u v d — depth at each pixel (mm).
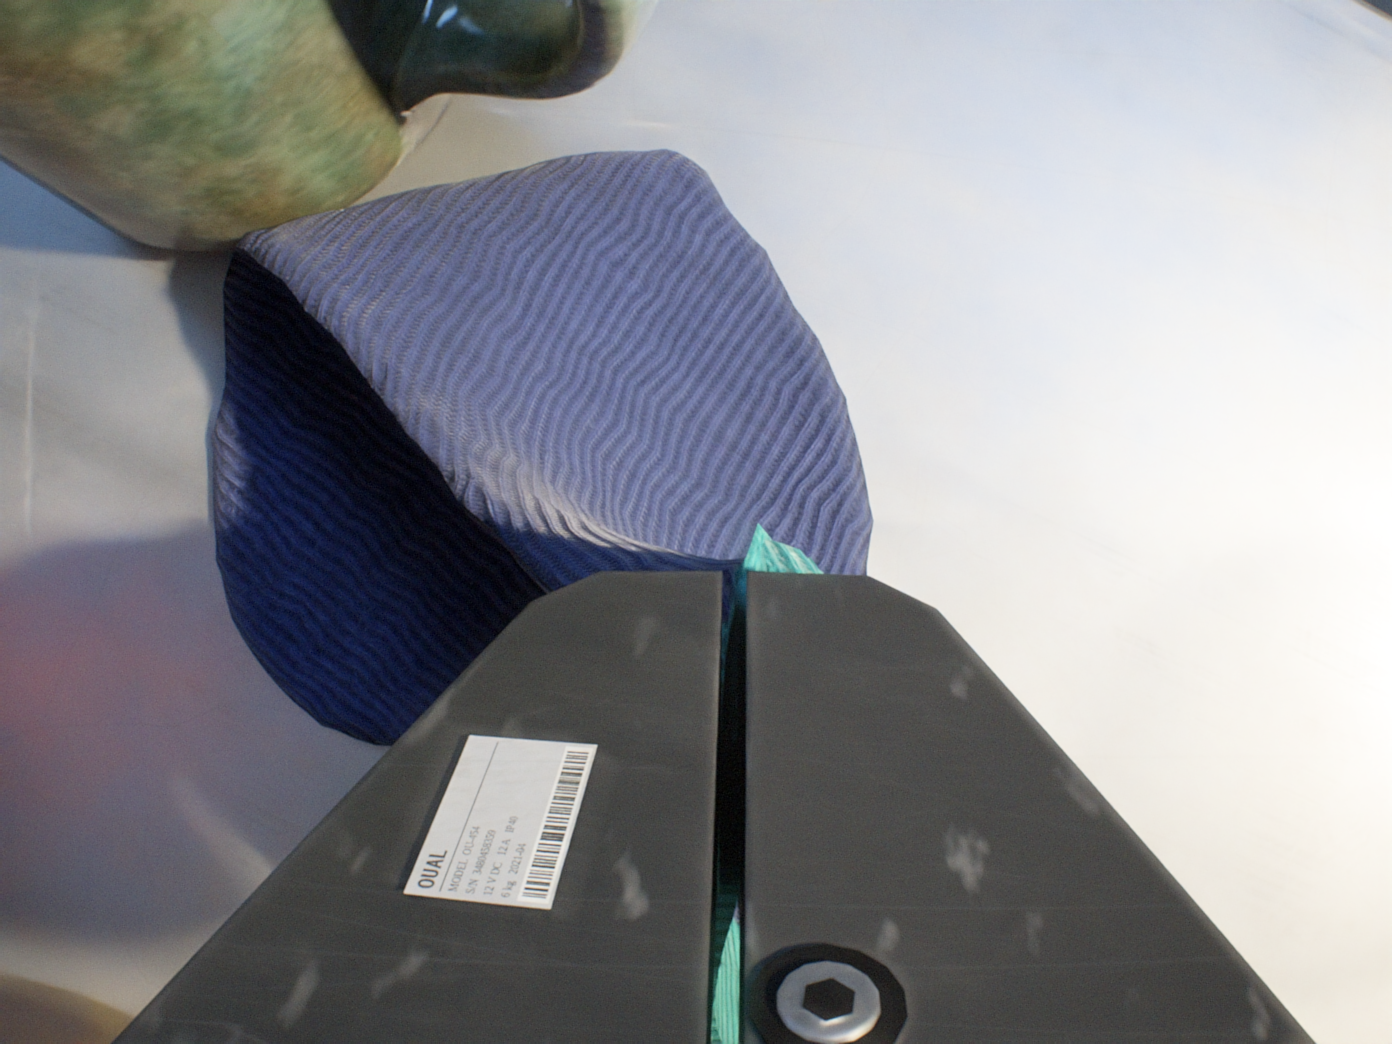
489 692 85
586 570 128
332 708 190
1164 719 189
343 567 191
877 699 84
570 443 175
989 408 194
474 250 176
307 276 166
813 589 97
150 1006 59
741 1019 71
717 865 105
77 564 197
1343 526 190
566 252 181
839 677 86
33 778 194
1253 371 193
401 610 190
